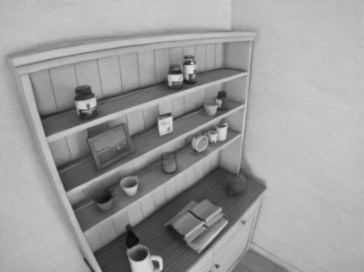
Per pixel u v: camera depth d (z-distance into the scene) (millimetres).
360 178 1140
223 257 1477
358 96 1025
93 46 592
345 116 1110
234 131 1571
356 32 923
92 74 835
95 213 900
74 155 881
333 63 1066
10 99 661
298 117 1322
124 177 1122
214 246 1241
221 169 1798
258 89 1459
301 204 1502
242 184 1485
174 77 973
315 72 1155
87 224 843
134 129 1078
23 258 832
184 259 1088
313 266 1575
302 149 1371
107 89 905
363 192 1145
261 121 1527
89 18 777
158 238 1213
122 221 1205
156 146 978
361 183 1142
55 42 717
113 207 935
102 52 638
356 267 1285
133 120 1057
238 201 1464
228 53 1399
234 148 1644
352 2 879
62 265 1008
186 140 1409
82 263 1107
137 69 983
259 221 1860
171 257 1100
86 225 838
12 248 783
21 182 764
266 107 1462
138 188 1050
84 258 1073
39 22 651
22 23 611
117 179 1092
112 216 894
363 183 1132
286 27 1178
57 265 984
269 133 1513
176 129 1126
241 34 1112
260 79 1422
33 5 616
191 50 1194
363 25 885
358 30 912
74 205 938
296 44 1175
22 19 607
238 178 1492
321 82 1149
